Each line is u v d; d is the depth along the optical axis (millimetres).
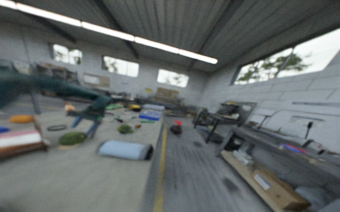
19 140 301
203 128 2500
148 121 839
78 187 234
